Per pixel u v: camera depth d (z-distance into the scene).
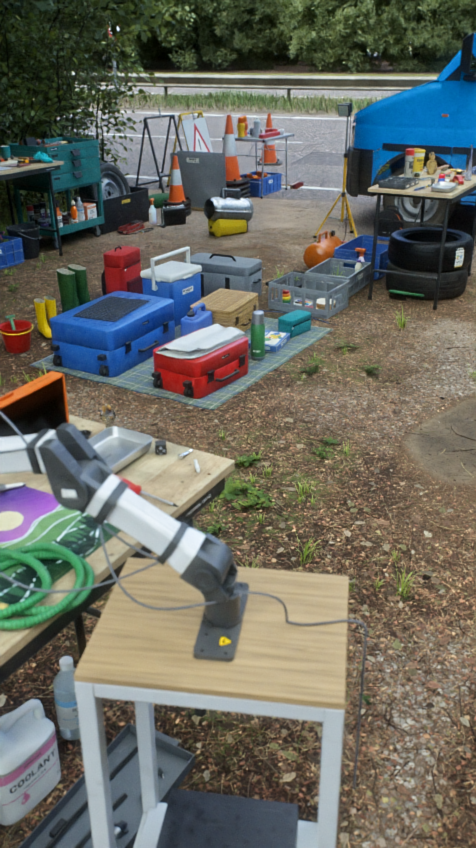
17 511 1.709
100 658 1.297
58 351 4.628
